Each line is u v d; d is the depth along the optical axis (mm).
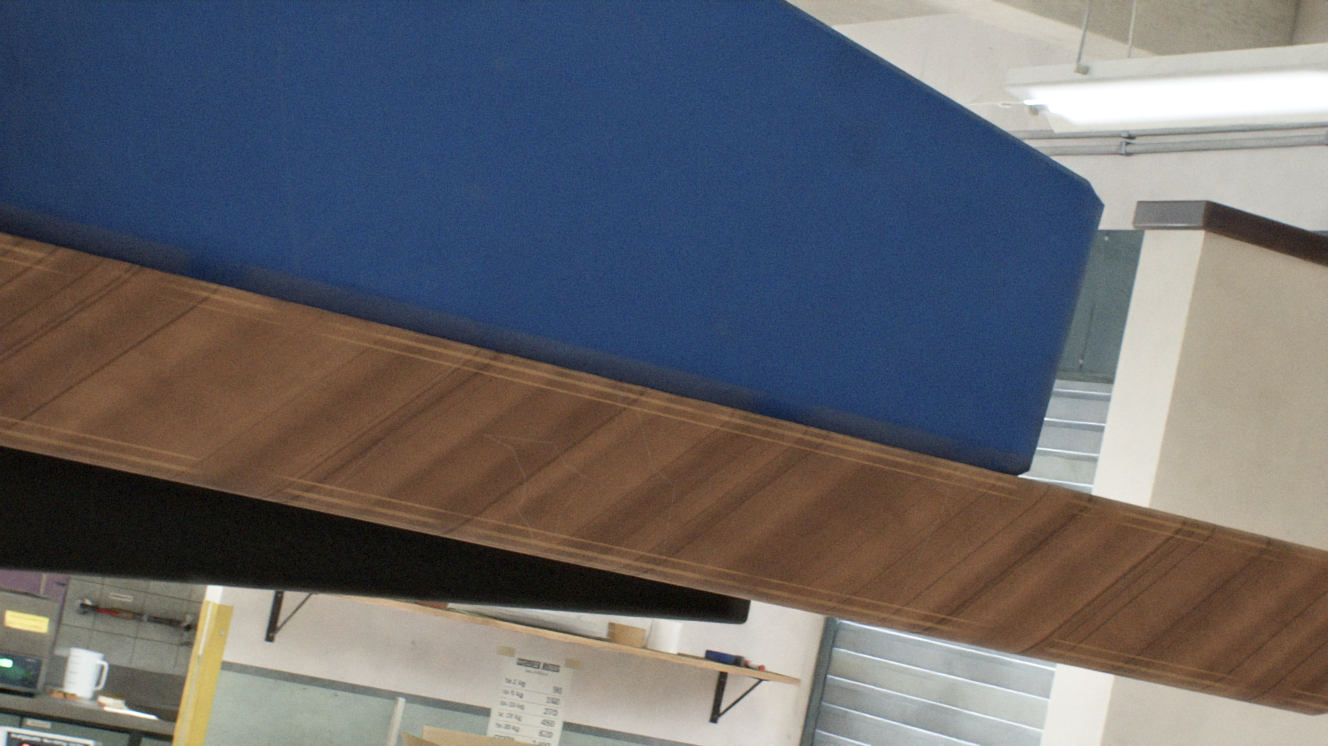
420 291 373
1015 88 6496
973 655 7793
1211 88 5822
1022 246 416
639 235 387
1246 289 3142
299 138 363
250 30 359
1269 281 3155
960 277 411
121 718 9306
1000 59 8455
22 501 431
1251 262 3143
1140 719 3105
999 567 380
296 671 7708
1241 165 7417
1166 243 3165
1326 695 405
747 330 396
